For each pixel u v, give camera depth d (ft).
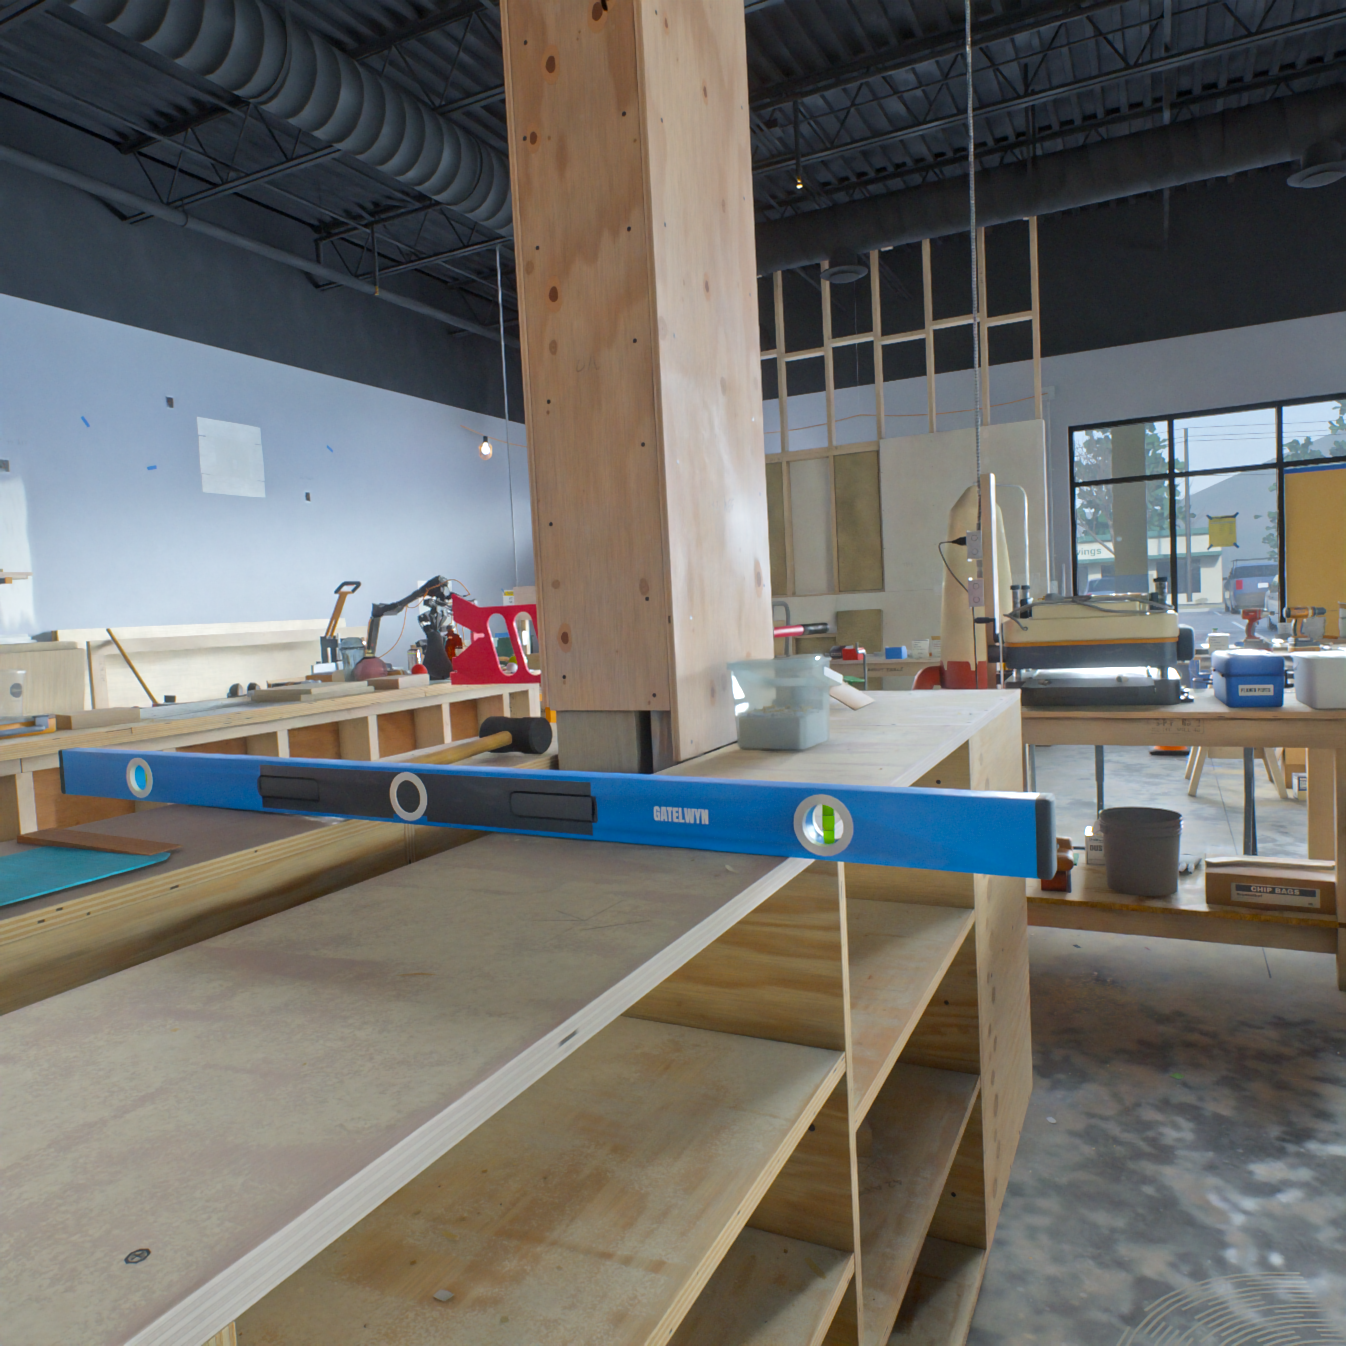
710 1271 2.120
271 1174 1.216
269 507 25.639
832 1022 3.031
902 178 26.134
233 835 3.264
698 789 2.719
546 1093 2.849
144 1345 0.955
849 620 25.863
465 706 12.994
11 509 19.888
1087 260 29.143
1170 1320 5.132
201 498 23.829
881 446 25.455
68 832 3.272
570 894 2.366
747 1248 3.102
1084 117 23.370
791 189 26.561
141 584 22.385
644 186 4.207
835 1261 3.018
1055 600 10.345
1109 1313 5.204
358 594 28.409
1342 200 26.264
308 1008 1.743
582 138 4.328
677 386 4.385
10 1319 0.979
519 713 13.605
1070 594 30.053
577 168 4.351
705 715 4.580
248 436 25.092
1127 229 28.608
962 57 20.358
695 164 4.606
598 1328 1.902
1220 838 14.700
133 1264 1.054
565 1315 1.942
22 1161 1.276
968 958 5.088
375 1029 1.635
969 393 30.939
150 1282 1.025
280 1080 1.468
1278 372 27.207
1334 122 18.388
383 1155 1.249
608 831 2.873
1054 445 29.937
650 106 4.205
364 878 3.516
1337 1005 8.785
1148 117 23.277
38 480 20.379
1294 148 18.888
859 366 32.440
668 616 4.312
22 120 20.238
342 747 10.986
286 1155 1.259
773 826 2.619
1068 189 20.558
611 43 4.230
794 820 2.584
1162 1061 7.923
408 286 30.574
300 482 26.579
